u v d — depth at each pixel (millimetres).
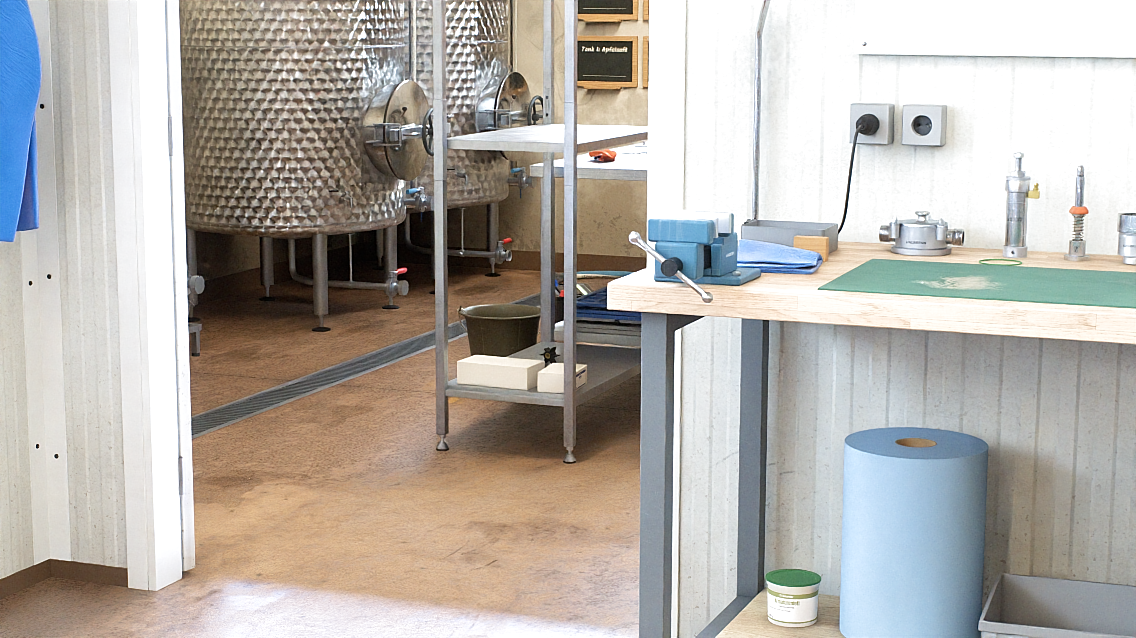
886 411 3720
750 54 3716
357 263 10001
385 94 7913
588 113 9523
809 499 3805
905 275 3206
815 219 3716
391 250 8475
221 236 8790
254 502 5217
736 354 3817
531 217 9721
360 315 8339
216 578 4528
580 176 6522
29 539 4456
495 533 4920
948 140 3599
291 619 4229
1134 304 2904
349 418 6274
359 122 7874
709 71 3751
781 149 3720
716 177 3780
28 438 4429
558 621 4221
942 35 3551
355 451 5813
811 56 3671
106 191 4322
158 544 4423
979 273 3233
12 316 4348
